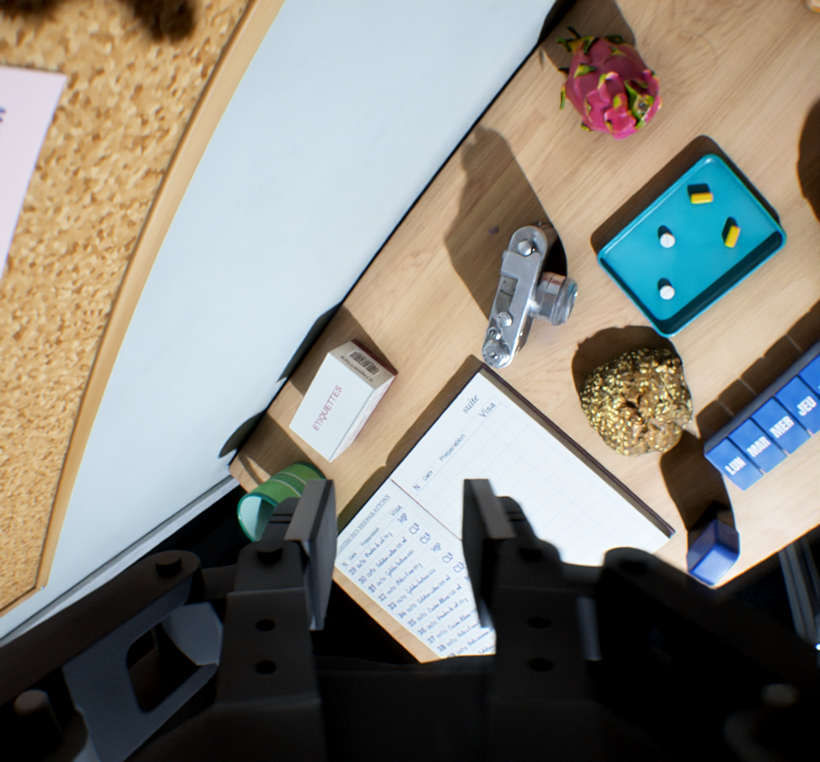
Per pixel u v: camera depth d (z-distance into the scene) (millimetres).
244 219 346
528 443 605
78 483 437
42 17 127
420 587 746
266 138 294
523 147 518
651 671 91
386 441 705
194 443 631
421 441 664
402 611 778
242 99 252
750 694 65
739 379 502
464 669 72
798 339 465
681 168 464
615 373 526
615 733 57
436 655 804
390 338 653
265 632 69
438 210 576
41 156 166
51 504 385
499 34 408
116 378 365
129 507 606
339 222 476
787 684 60
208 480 834
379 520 734
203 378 502
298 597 78
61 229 202
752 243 455
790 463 503
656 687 87
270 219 374
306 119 310
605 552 99
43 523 396
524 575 93
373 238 582
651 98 380
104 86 166
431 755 56
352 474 748
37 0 121
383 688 67
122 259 252
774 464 486
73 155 179
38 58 136
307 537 109
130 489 563
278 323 554
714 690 71
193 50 185
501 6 369
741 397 506
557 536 628
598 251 522
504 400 601
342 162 390
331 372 628
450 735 59
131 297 276
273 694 58
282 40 238
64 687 65
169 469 626
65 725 62
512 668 63
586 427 587
